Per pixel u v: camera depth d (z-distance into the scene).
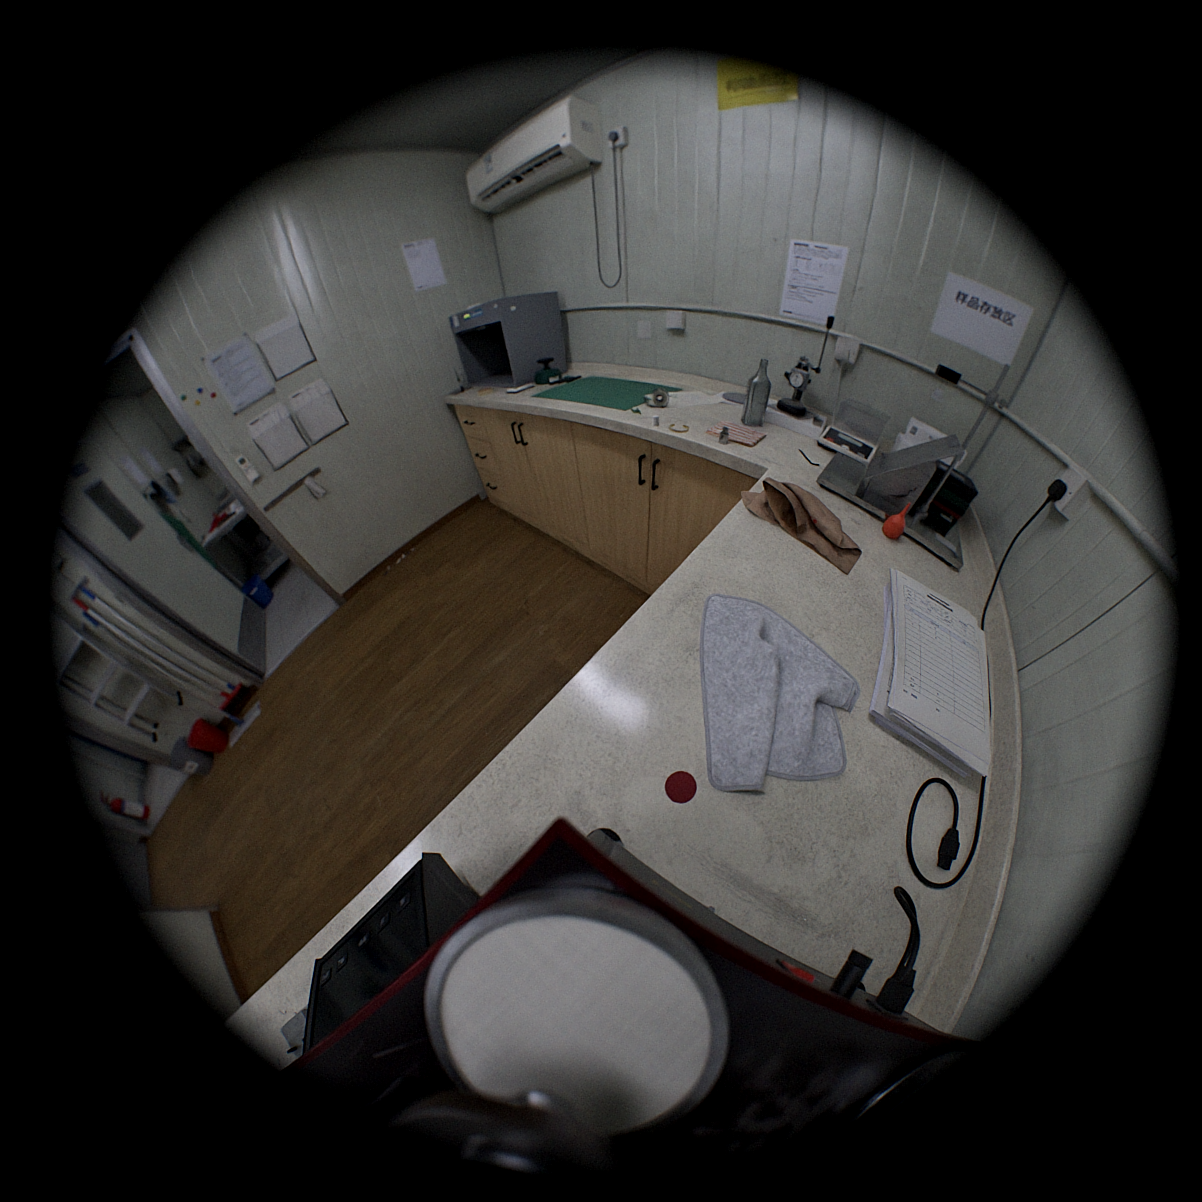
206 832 0.668
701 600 0.453
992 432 0.486
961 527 0.569
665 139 0.360
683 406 1.004
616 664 0.398
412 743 1.165
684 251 0.746
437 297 1.104
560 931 0.095
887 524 0.517
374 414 1.289
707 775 0.307
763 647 0.363
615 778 0.313
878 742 0.300
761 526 0.554
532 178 0.592
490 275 1.209
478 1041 0.055
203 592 1.029
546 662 1.397
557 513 1.676
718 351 1.028
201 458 1.321
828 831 0.250
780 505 0.537
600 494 1.305
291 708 1.240
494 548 1.904
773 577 0.474
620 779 0.312
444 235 0.848
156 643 0.603
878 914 0.177
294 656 1.465
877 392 0.727
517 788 0.308
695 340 1.049
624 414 0.957
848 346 0.670
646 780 0.310
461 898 0.190
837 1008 0.061
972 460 0.598
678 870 0.249
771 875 0.233
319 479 1.222
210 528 1.417
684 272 0.823
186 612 0.820
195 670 0.871
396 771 1.083
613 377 1.360
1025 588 0.296
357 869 0.798
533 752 0.334
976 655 0.300
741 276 0.722
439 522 2.083
